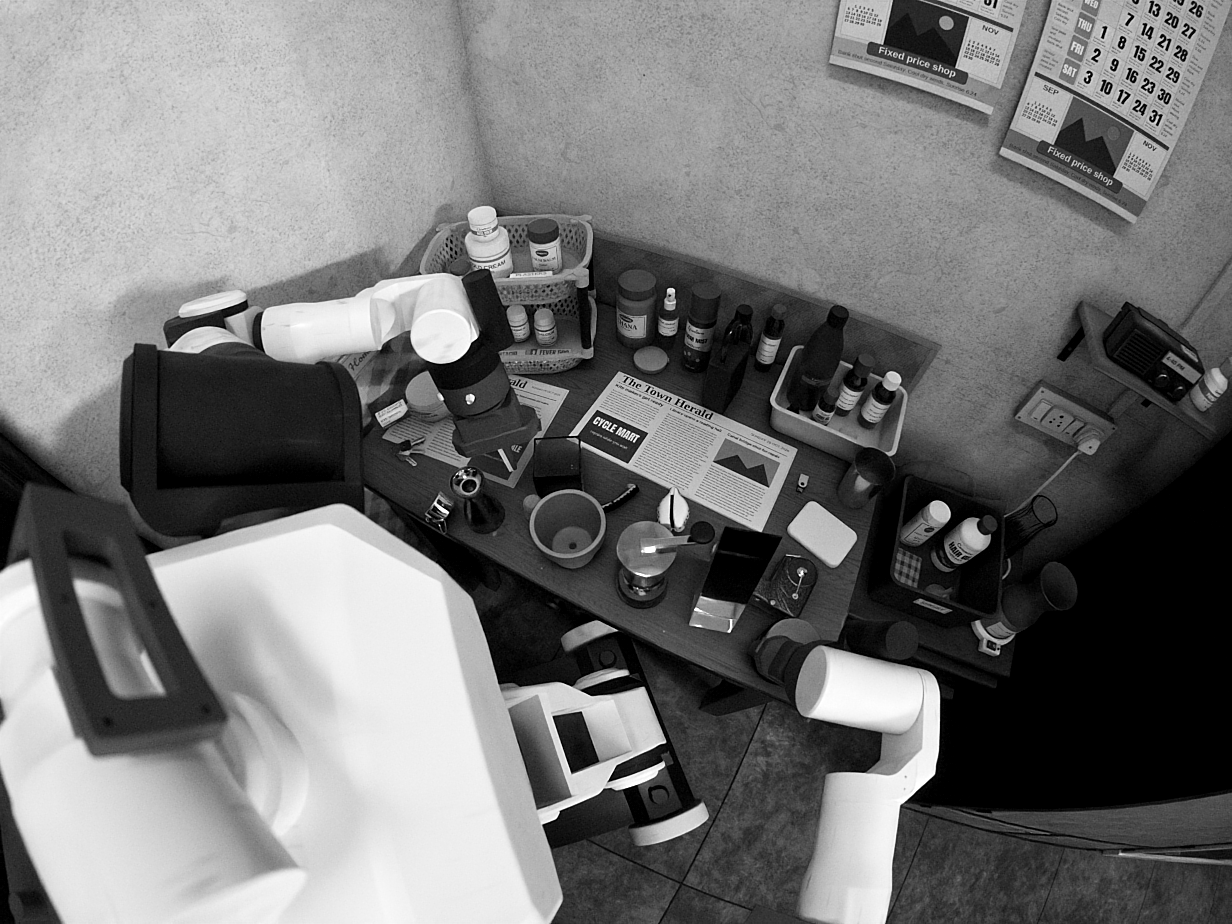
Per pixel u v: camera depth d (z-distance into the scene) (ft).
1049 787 1.629
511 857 0.529
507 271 2.825
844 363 2.918
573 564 2.373
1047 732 1.896
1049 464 2.656
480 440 2.113
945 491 2.759
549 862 0.738
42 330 1.154
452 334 1.645
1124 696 1.454
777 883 3.163
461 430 2.065
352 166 2.244
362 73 1.998
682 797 3.179
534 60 2.386
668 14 1.898
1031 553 3.320
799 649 1.637
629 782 2.216
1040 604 2.116
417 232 2.896
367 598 0.652
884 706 1.131
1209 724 0.844
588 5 2.006
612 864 3.362
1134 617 1.630
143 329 1.587
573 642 4.011
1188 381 1.340
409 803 0.498
